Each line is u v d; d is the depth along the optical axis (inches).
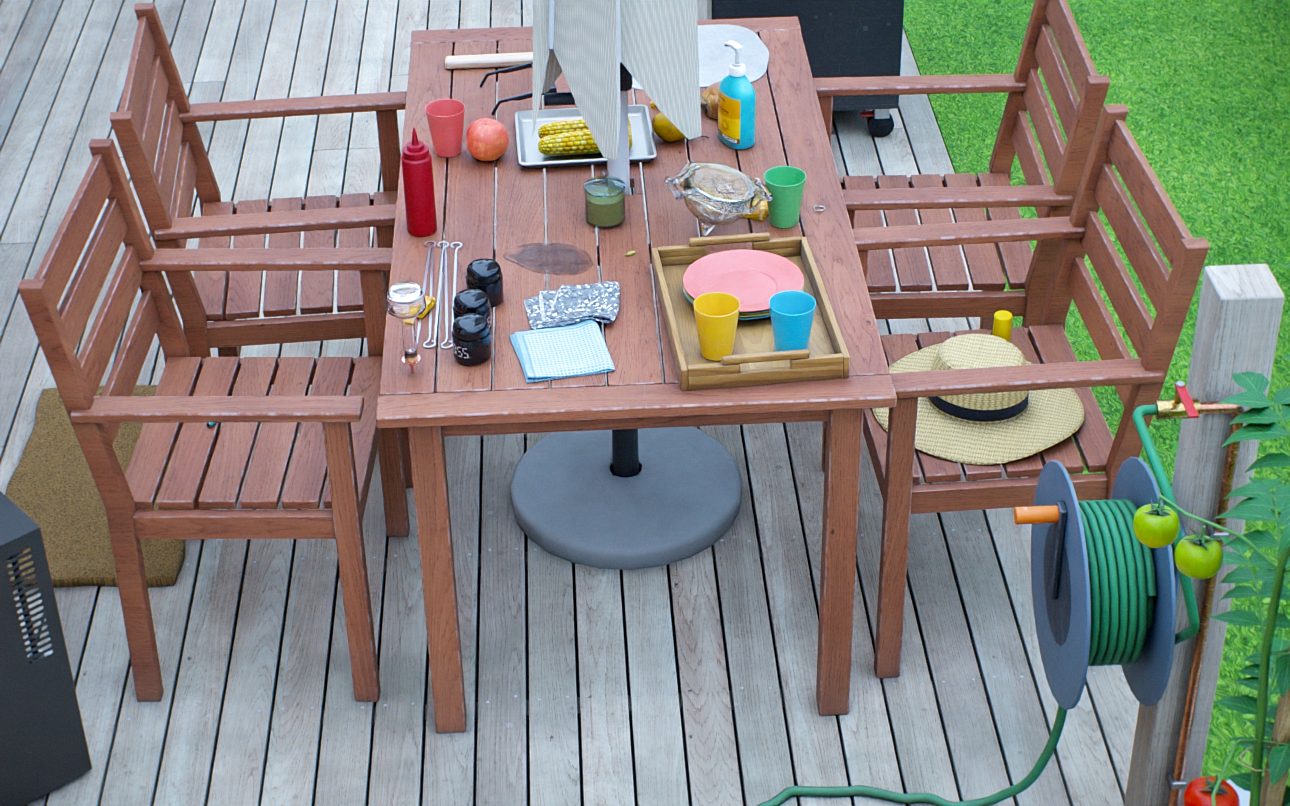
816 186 162.68
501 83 178.04
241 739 156.48
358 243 180.22
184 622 167.43
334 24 261.05
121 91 244.45
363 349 199.17
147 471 153.98
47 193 224.88
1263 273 119.96
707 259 150.82
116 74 248.11
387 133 184.61
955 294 173.36
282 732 157.01
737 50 164.16
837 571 149.96
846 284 150.92
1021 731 155.85
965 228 163.44
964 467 152.90
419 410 138.94
